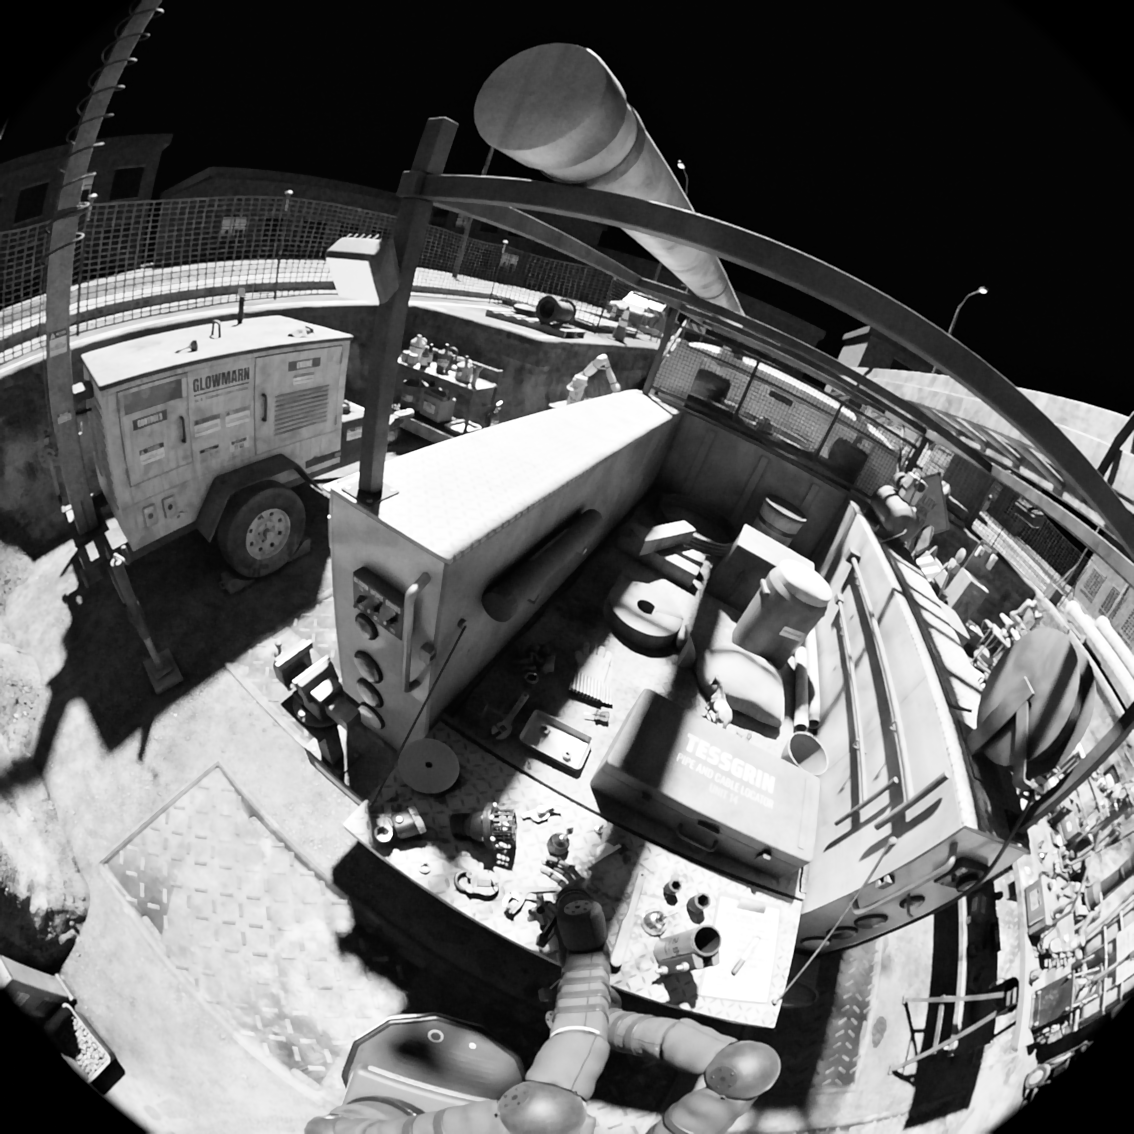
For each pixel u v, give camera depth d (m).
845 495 2.536
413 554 0.855
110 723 1.217
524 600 1.097
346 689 1.295
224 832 1.185
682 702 1.502
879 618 1.475
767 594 1.679
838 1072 0.699
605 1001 0.388
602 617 1.768
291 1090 0.415
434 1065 0.644
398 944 1.132
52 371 0.882
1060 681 0.527
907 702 1.037
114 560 1.168
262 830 1.283
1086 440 0.361
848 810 1.023
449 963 1.129
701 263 1.062
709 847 0.987
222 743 1.493
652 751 1.116
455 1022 0.806
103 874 0.687
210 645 1.857
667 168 0.558
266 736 1.630
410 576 0.888
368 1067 0.328
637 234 0.756
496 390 4.375
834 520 2.611
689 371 2.747
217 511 1.851
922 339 0.381
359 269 0.553
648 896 0.889
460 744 1.130
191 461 1.705
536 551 1.300
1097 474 0.291
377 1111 0.210
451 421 4.646
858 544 2.030
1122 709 2.094
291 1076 0.473
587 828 1.024
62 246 0.567
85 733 1.086
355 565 0.966
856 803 1.007
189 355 1.476
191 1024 0.434
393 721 1.231
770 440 2.597
